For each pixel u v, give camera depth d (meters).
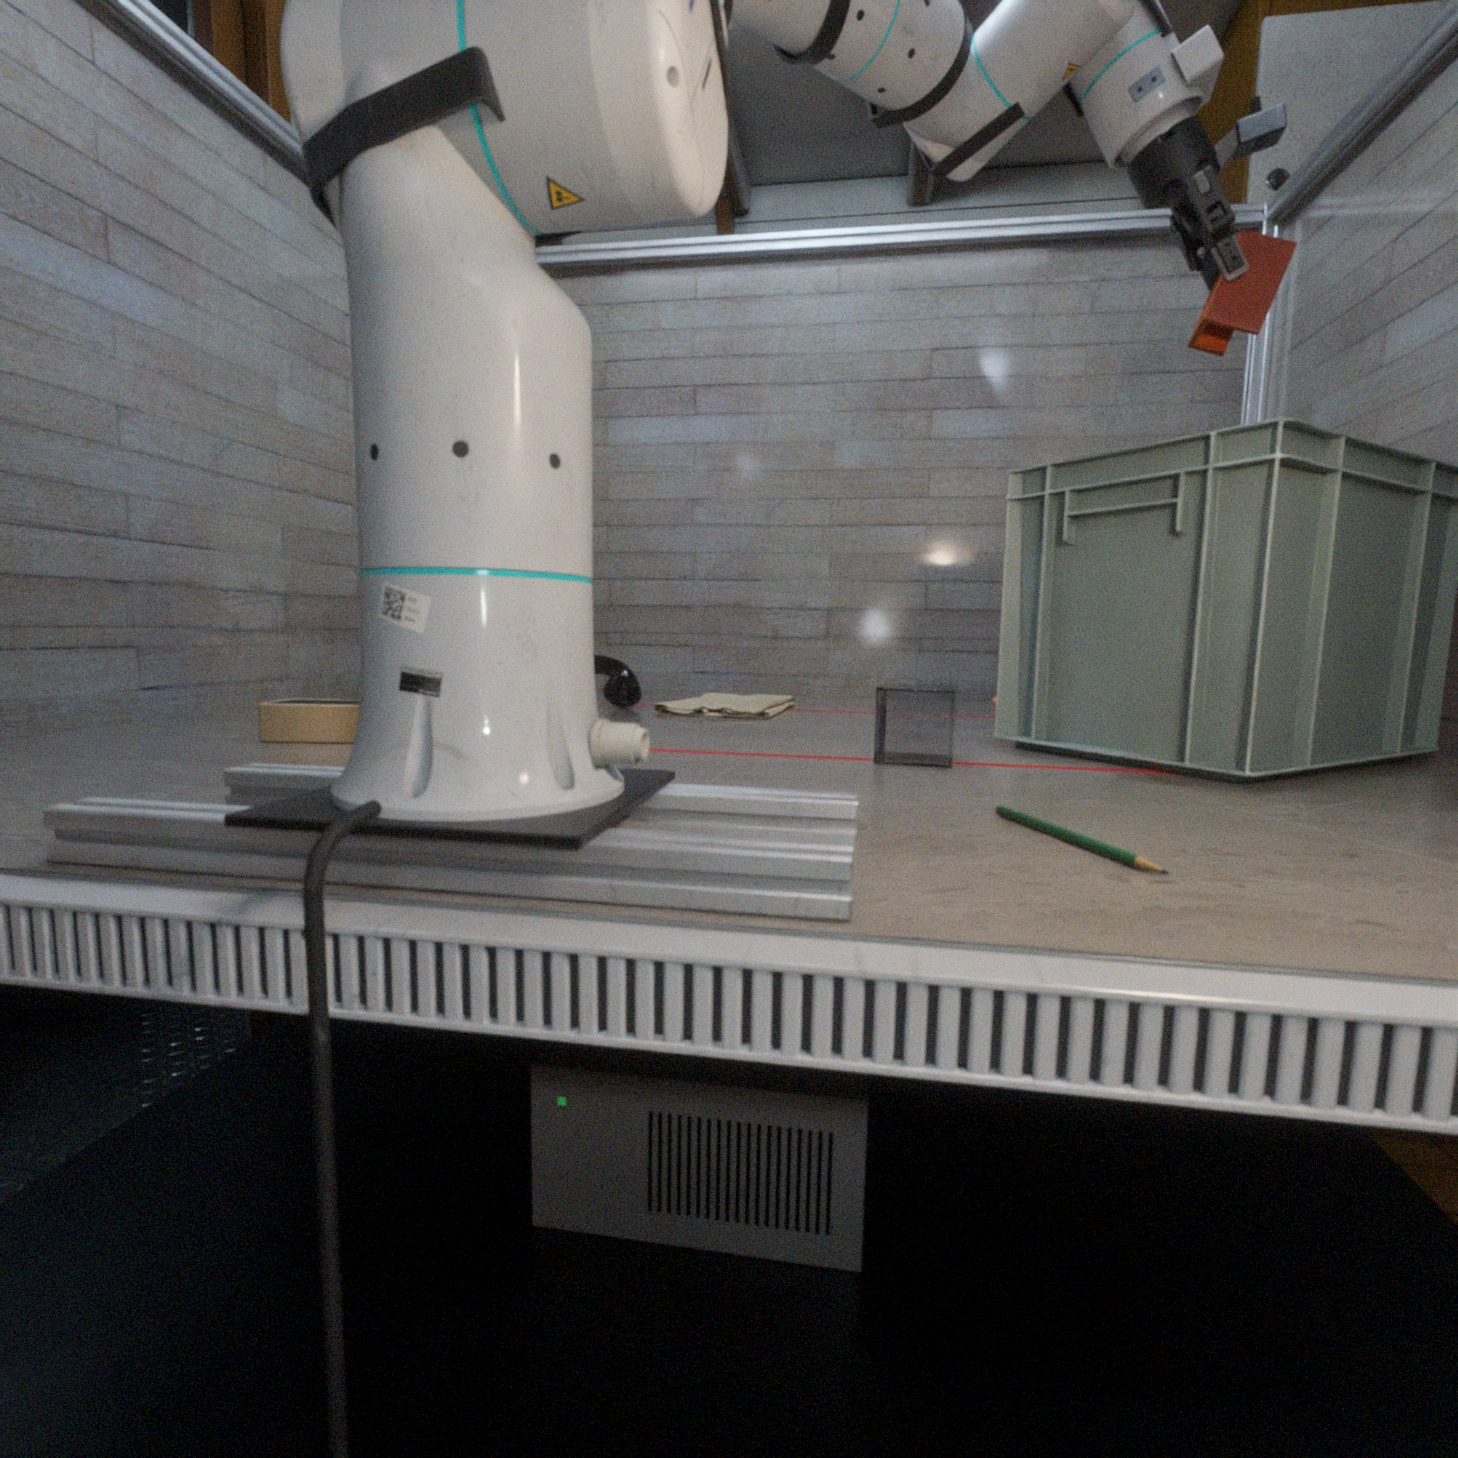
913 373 1.547
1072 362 1.500
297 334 1.299
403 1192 0.913
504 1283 0.789
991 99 0.848
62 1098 1.472
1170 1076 0.316
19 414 0.885
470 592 0.404
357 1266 0.806
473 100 0.367
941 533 1.573
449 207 0.395
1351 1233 0.875
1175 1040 0.314
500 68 0.371
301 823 0.396
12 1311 0.747
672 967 0.344
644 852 0.384
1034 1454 0.633
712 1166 0.822
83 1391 0.671
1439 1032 0.298
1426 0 1.451
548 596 0.424
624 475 1.661
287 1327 0.735
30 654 0.906
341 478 1.418
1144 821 0.589
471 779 0.406
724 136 0.442
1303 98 1.480
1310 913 0.397
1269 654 0.744
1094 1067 0.322
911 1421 0.658
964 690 1.600
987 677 1.590
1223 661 0.757
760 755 0.865
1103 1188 0.940
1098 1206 0.910
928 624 1.597
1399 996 0.313
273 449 1.257
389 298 0.390
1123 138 0.857
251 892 0.408
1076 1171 0.969
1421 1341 0.742
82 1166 0.946
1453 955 0.347
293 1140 1.001
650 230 2.267
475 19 0.367
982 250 1.503
